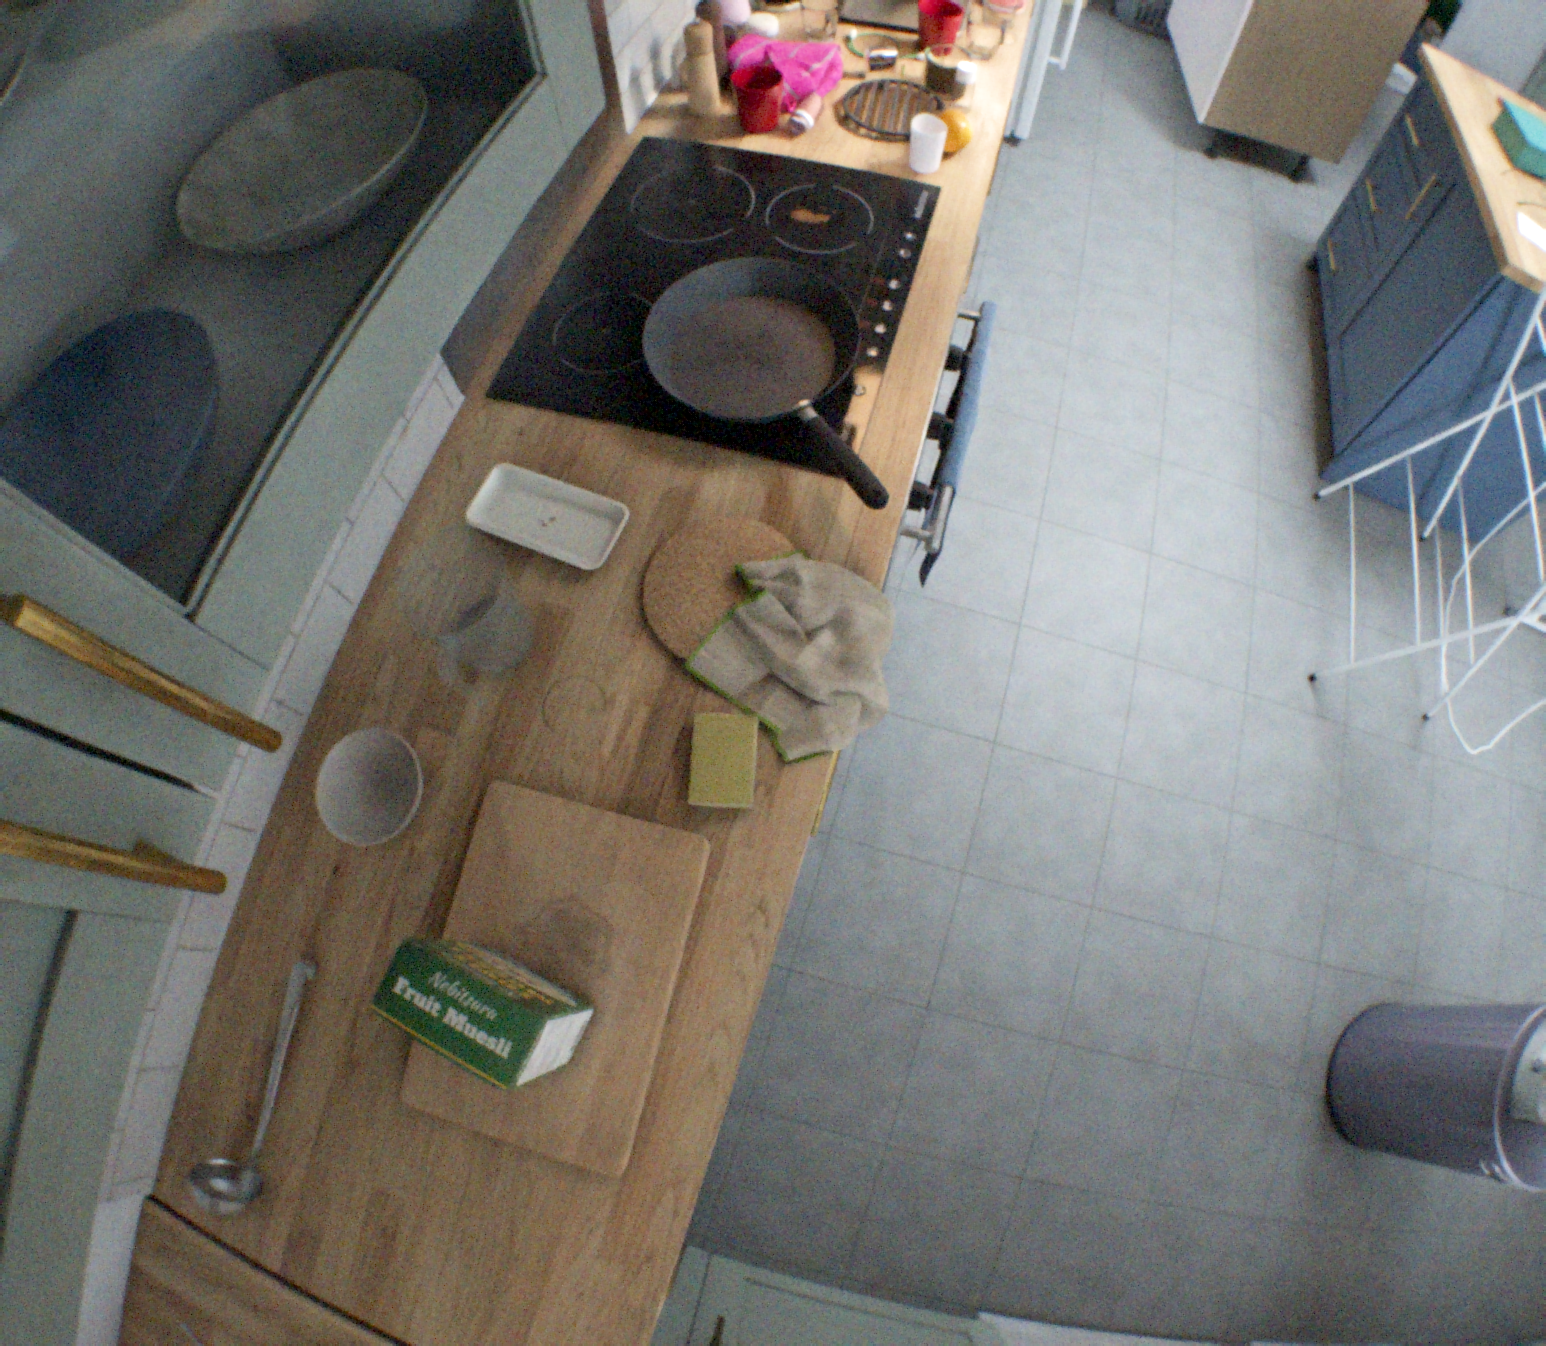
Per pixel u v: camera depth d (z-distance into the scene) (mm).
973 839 1751
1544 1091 938
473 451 1022
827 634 922
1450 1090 1151
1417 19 1688
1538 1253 1326
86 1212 297
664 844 836
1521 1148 946
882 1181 1522
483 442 1026
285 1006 780
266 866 850
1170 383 2146
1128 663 1876
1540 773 1753
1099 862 1728
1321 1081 1544
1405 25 1727
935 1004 1640
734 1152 1548
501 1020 603
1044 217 2367
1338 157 2297
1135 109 2595
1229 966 1642
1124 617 1914
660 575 944
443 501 999
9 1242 241
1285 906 1679
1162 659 1878
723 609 929
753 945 823
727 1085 777
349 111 501
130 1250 689
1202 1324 1378
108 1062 317
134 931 330
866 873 1733
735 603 931
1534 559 1966
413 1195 736
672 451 1014
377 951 821
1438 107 1459
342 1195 733
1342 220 2046
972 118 1241
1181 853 1728
